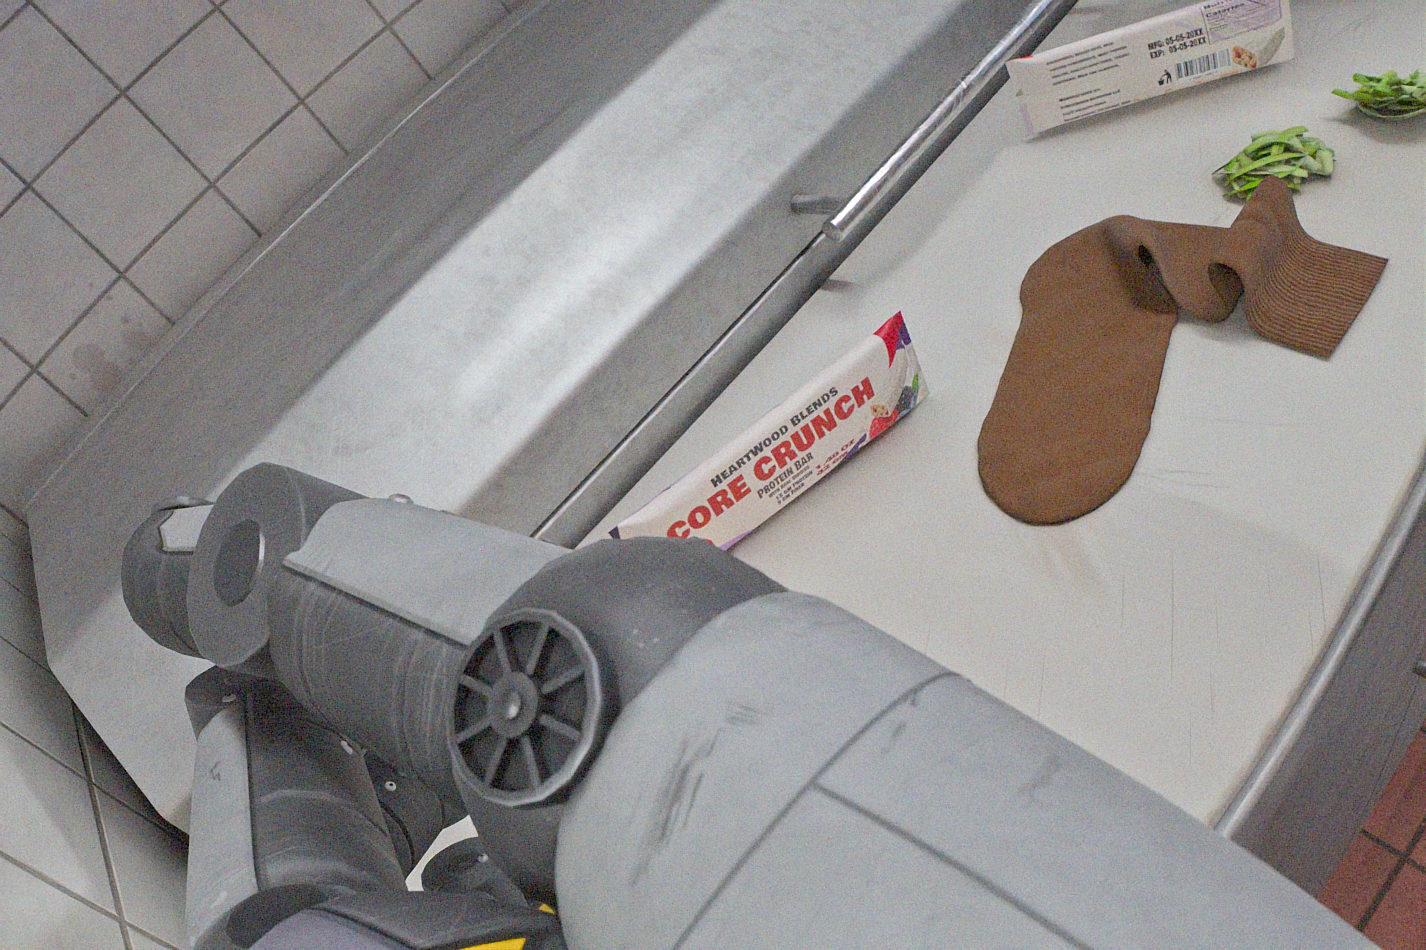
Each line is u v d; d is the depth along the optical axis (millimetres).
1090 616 230
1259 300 215
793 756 56
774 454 321
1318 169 214
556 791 70
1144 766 198
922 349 333
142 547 154
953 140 392
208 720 159
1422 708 419
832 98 371
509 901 220
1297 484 192
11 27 577
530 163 426
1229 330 229
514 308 408
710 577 73
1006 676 243
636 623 72
